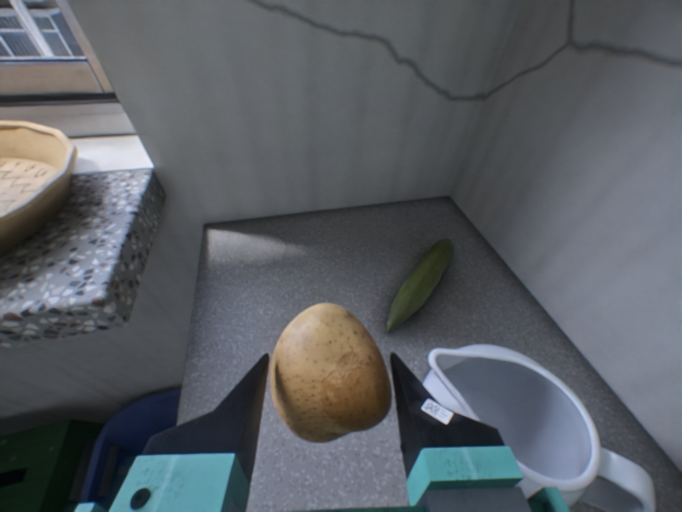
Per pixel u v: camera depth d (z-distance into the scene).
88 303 0.228
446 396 0.200
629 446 0.263
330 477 0.237
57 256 0.257
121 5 0.256
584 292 0.313
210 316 0.335
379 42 0.326
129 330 0.603
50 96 0.406
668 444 0.259
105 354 0.646
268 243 0.423
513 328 0.343
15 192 0.309
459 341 0.328
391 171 0.464
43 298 0.227
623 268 0.273
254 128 0.362
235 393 0.137
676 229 0.231
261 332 0.324
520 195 0.377
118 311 0.250
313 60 0.323
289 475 0.237
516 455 0.243
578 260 0.314
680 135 0.221
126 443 0.797
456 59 0.360
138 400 0.800
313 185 0.447
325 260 0.405
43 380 0.662
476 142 0.442
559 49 0.299
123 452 0.783
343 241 0.433
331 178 0.446
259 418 0.146
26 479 0.643
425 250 0.428
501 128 0.390
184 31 0.279
